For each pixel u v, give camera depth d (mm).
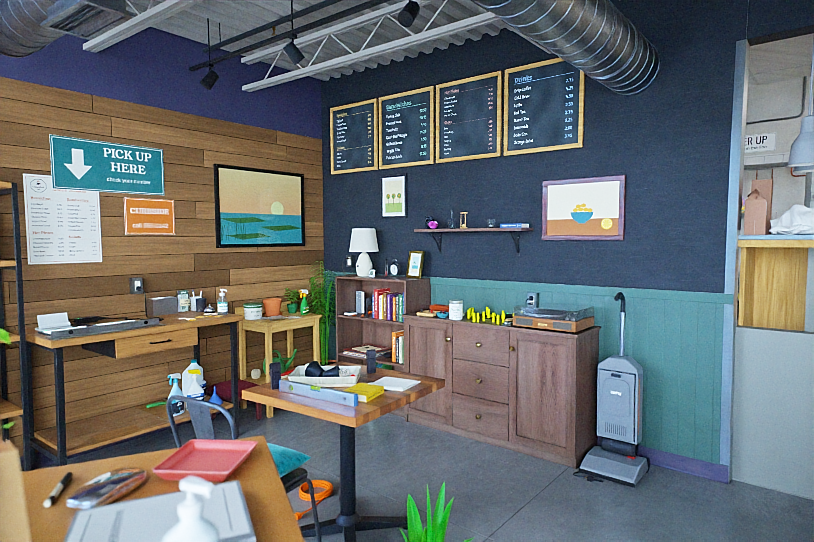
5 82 3265
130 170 3828
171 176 4064
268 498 1135
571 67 3642
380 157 4734
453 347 3888
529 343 3517
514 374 3590
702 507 2932
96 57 3641
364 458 3547
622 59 2882
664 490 3118
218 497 1074
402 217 4622
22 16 2405
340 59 3780
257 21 3761
